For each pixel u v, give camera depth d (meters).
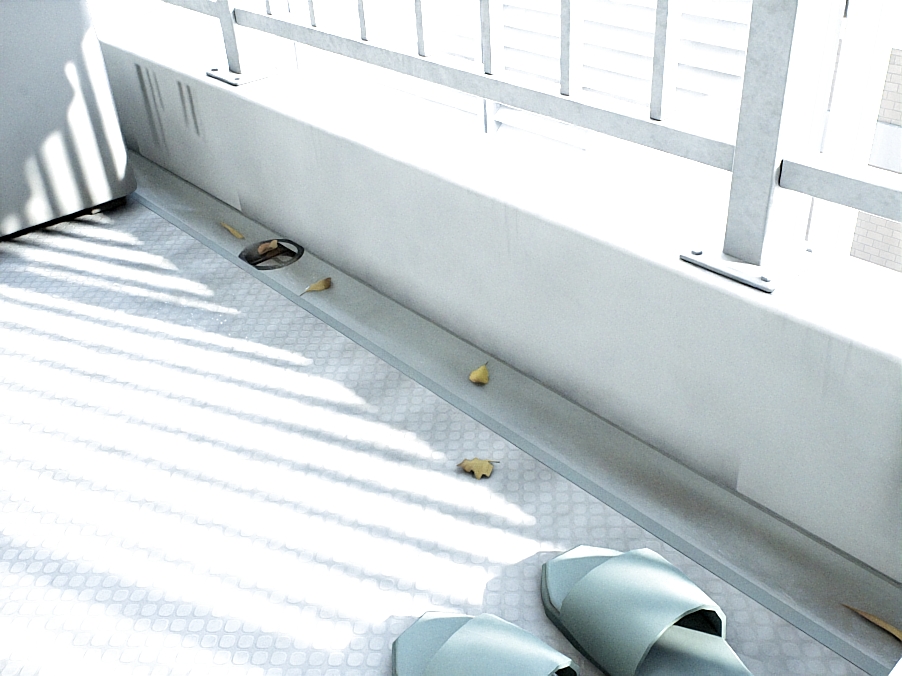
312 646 0.695
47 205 1.322
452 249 1.001
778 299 0.712
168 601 0.741
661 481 0.832
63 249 1.309
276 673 0.677
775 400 0.738
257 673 0.677
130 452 0.907
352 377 0.996
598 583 0.662
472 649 0.611
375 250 1.129
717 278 0.745
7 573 0.778
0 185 1.268
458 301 1.033
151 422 0.947
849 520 0.730
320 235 1.224
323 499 0.834
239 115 1.264
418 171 0.990
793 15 0.638
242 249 1.284
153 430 0.936
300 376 1.003
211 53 1.427
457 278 1.016
